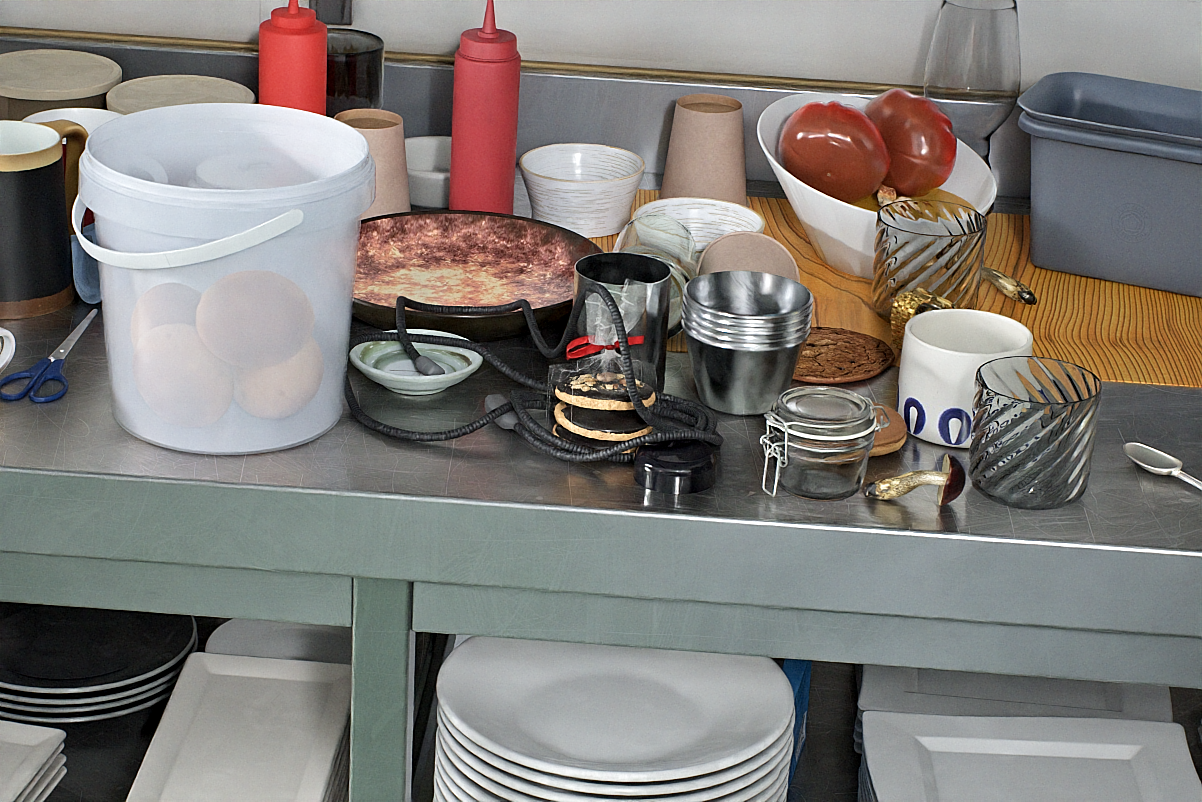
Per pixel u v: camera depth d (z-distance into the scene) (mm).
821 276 2460
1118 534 2030
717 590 2044
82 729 2552
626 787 2157
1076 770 2407
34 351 2233
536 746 2222
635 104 2664
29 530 2059
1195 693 2711
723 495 2056
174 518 2049
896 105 2484
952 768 2400
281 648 2599
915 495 2072
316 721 2404
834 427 2026
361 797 2147
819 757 2570
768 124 2503
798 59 2664
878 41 2653
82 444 2082
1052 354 2325
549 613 2087
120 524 2053
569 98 2665
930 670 2618
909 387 2157
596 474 2078
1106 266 2470
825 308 2393
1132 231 2449
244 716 2406
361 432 2125
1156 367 2311
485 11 2436
